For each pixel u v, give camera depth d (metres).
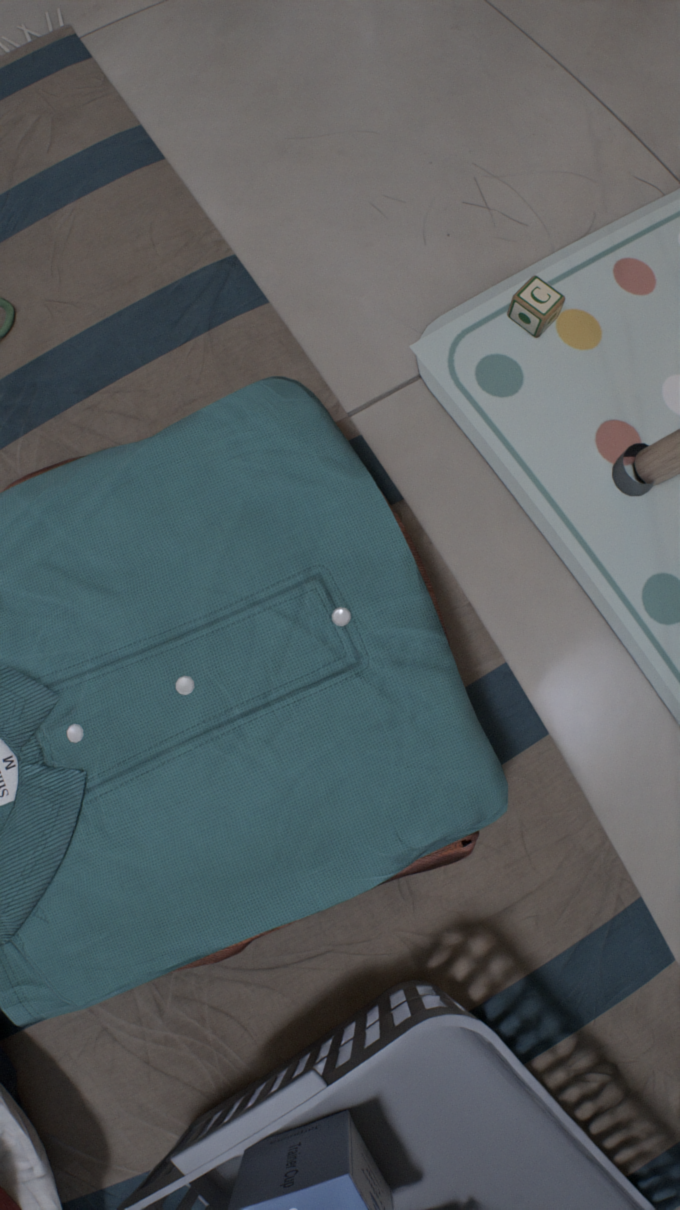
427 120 0.753
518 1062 0.396
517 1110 0.556
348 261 0.712
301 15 0.791
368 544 0.494
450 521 0.662
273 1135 0.550
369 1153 0.540
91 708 0.473
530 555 0.657
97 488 0.495
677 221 0.731
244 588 0.489
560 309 0.684
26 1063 0.559
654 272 0.716
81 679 0.477
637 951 0.588
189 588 0.485
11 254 0.709
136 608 0.481
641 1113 0.557
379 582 0.488
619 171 0.745
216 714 0.470
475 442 0.674
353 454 0.509
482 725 0.623
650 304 0.708
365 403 0.682
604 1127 0.555
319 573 0.491
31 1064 0.559
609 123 0.761
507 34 0.789
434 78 0.768
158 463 0.497
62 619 0.477
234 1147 0.383
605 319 0.702
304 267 0.710
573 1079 0.564
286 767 0.466
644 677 0.638
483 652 0.637
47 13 0.797
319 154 0.740
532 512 0.662
